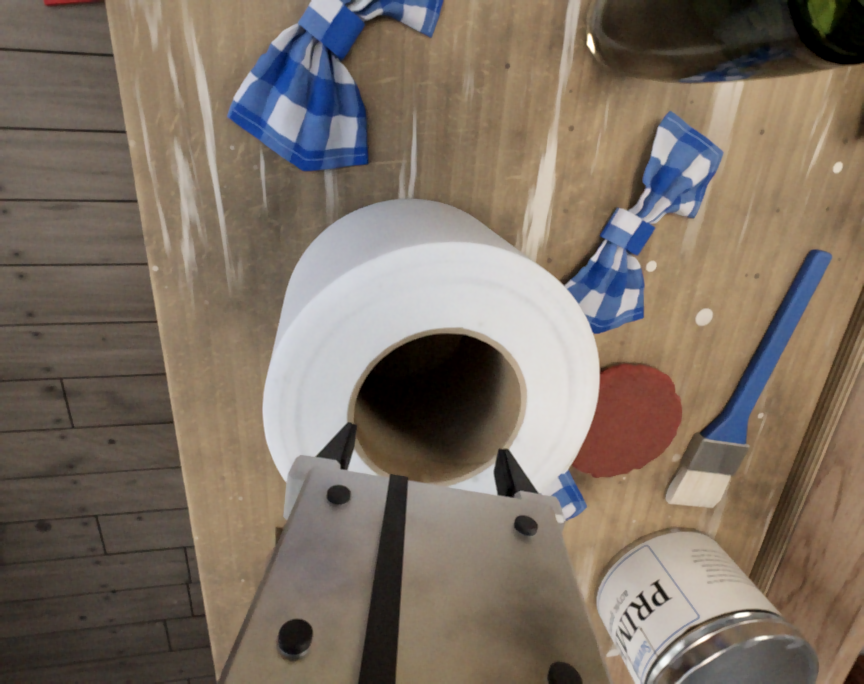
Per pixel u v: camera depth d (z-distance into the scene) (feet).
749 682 1.196
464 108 0.916
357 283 0.646
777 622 1.182
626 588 1.362
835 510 1.413
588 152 0.984
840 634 1.408
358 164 0.915
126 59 0.804
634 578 1.358
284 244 0.956
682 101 0.976
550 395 0.762
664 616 1.248
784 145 1.045
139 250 3.725
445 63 0.882
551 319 0.712
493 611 0.337
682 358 1.213
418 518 0.415
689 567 1.313
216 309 0.983
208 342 1.005
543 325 0.714
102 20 3.165
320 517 0.397
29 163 3.397
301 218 0.943
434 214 0.822
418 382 1.073
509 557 0.389
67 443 4.214
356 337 0.672
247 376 1.047
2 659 4.968
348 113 0.871
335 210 0.948
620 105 0.959
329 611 0.317
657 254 1.094
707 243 1.104
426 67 0.880
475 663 0.299
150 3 0.782
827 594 1.443
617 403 1.173
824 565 1.449
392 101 0.892
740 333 1.212
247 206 0.919
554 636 0.326
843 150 1.071
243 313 0.994
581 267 1.076
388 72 0.873
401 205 0.894
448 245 0.649
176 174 0.880
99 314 3.854
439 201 0.973
